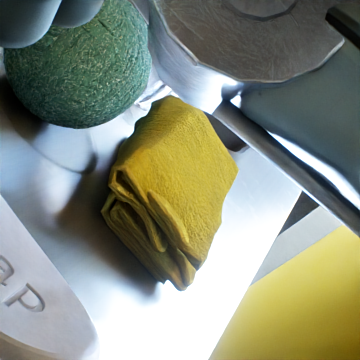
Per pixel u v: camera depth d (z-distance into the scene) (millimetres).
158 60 72
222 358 1961
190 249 305
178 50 60
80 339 206
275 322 1911
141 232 322
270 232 527
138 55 320
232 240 453
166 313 326
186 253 305
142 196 309
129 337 289
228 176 387
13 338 188
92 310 280
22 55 312
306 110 62
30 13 122
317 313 1827
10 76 323
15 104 335
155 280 337
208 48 59
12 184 290
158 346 302
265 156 68
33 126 336
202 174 355
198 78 63
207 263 399
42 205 299
